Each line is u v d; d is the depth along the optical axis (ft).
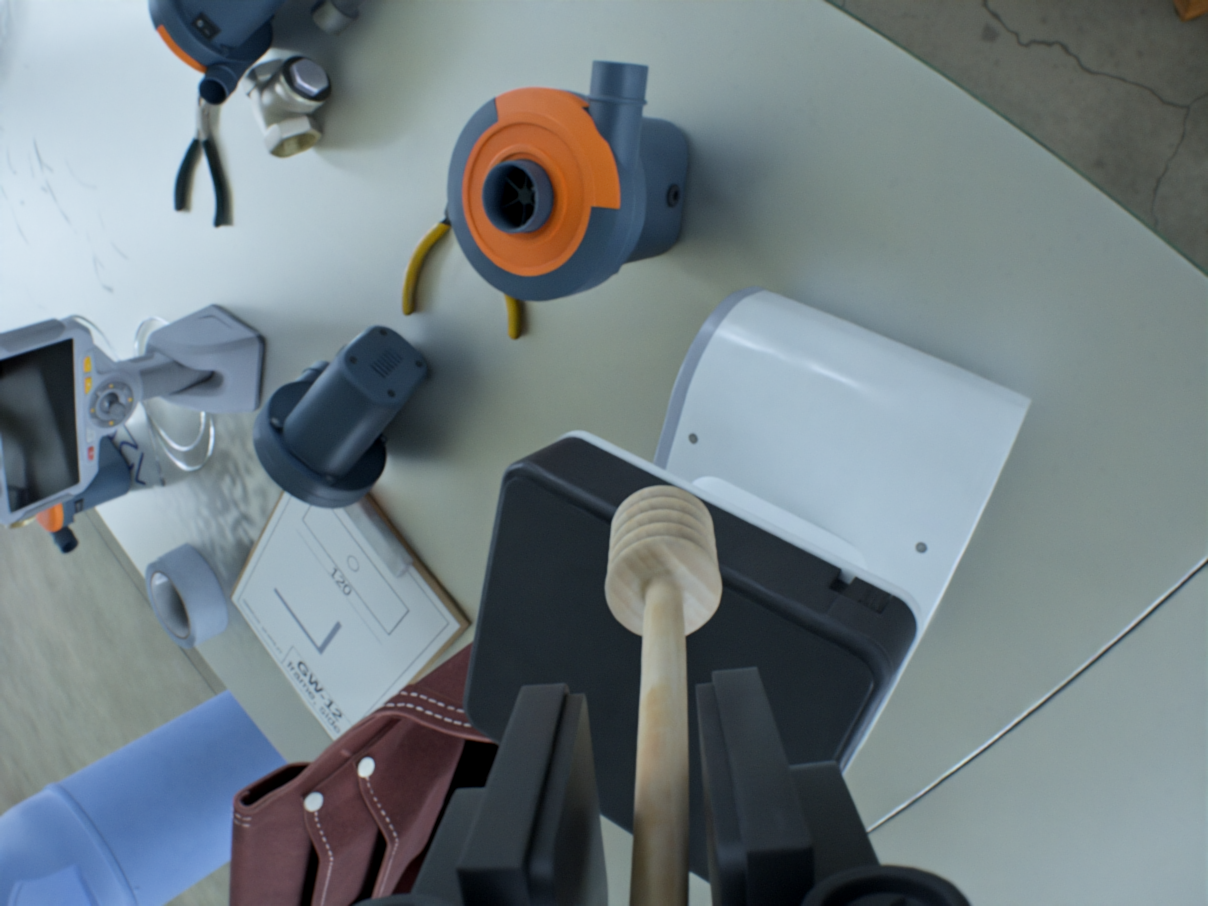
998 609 1.468
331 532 2.518
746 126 1.499
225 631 3.152
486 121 1.351
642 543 0.486
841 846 0.229
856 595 0.862
